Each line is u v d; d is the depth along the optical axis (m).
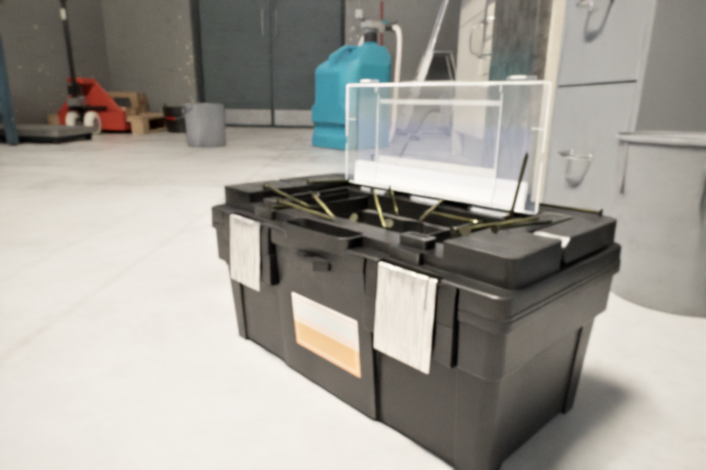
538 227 0.472
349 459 0.474
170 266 1.001
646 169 0.791
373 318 0.469
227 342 0.695
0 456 0.475
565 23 1.357
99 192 1.745
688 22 0.947
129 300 0.833
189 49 5.394
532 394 0.472
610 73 1.101
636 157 0.805
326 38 5.449
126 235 1.218
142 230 1.265
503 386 0.416
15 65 4.027
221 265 1.011
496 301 0.372
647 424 0.535
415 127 5.549
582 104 1.236
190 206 1.548
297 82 5.572
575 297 0.463
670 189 0.768
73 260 1.029
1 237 1.185
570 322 0.469
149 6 5.296
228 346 0.684
